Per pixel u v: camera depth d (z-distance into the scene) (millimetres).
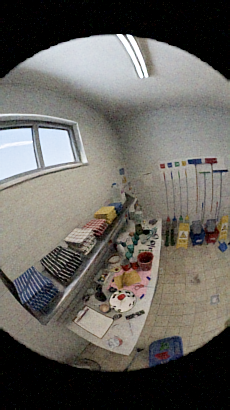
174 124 1453
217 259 1116
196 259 1422
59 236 694
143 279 783
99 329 369
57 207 713
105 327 387
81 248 597
